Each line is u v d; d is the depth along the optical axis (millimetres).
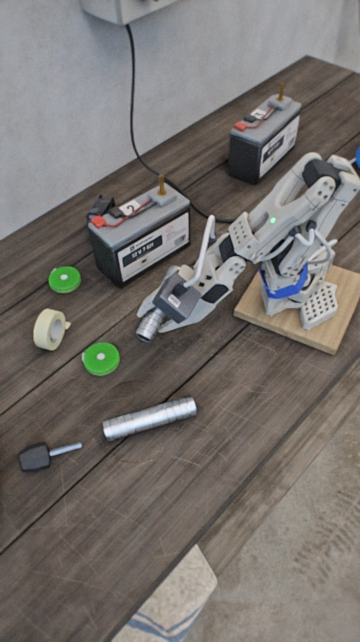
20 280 807
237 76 1112
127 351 714
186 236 818
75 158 898
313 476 1466
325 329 708
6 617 512
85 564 541
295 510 1407
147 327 686
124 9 701
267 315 727
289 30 1162
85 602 519
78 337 732
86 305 770
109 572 536
